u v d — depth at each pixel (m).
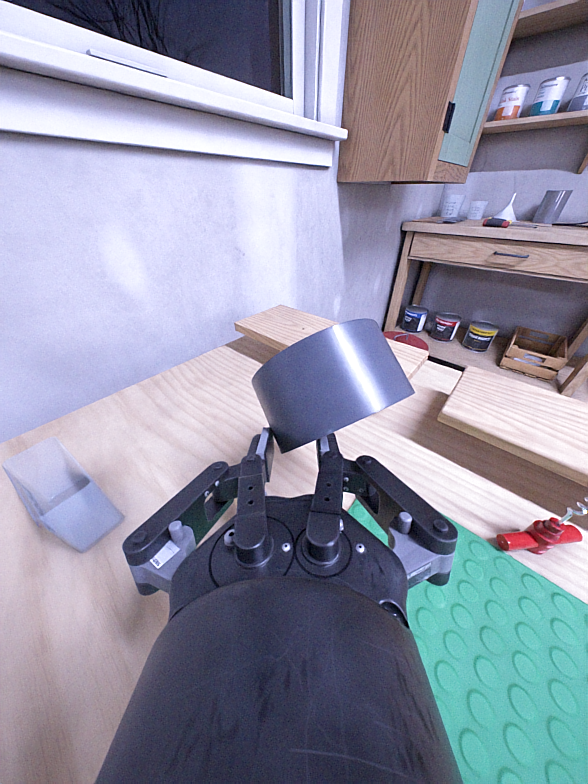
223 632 0.052
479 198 1.537
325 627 0.052
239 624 0.052
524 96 1.185
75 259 0.443
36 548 0.258
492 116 1.362
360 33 0.655
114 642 0.205
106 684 0.188
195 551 0.097
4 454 0.350
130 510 0.289
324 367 0.151
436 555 0.097
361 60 0.677
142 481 0.318
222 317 0.723
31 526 0.275
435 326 1.702
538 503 0.298
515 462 0.343
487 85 0.766
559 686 0.186
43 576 0.240
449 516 0.285
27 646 0.203
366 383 0.150
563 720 0.174
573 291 1.466
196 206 0.557
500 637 0.206
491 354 1.590
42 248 0.409
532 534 0.251
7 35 0.291
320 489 0.115
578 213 1.327
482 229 1.153
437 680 0.188
